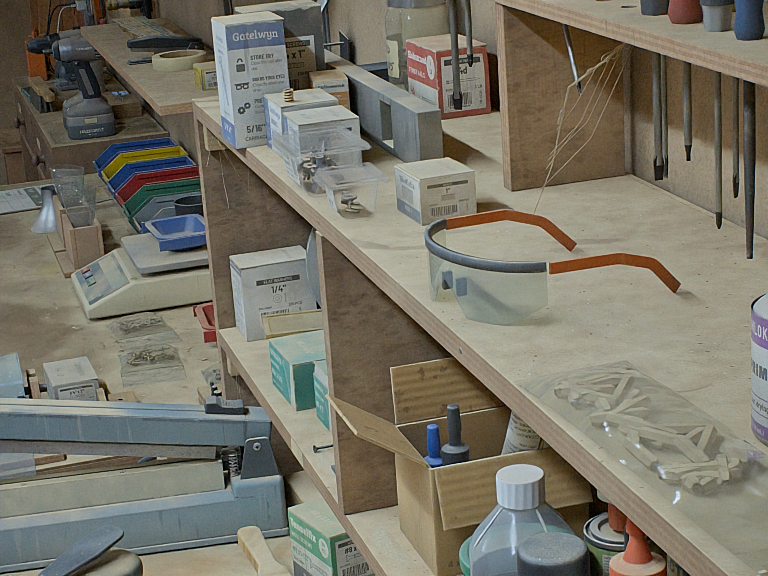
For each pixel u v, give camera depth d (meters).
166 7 3.898
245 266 1.992
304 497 2.020
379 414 1.511
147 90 3.021
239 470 2.051
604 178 1.493
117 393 2.509
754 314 0.890
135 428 1.993
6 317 2.976
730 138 1.322
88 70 4.105
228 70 1.692
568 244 1.279
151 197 3.452
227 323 2.069
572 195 1.444
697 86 1.363
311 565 1.820
